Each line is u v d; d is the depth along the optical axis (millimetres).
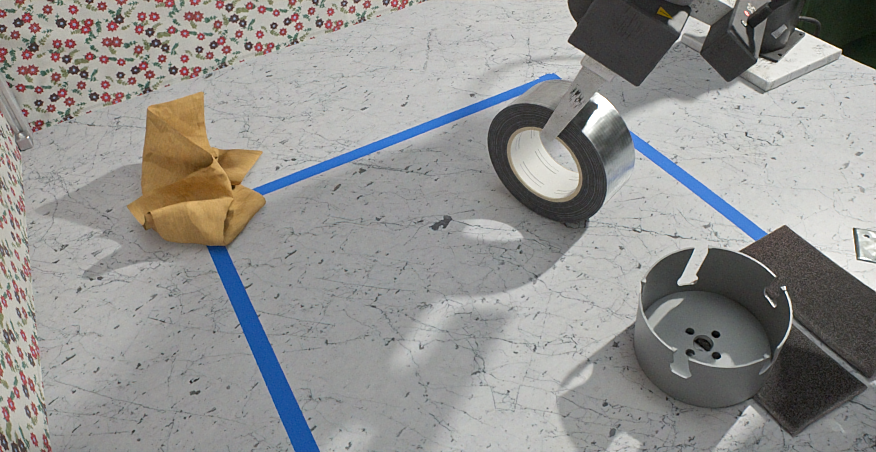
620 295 577
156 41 885
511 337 557
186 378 562
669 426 482
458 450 488
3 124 809
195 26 897
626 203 659
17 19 787
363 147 775
